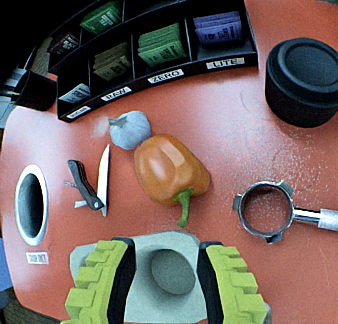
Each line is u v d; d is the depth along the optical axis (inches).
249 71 9.38
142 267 10.95
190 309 9.77
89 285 2.85
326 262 10.21
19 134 12.99
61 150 12.05
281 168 9.96
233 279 3.59
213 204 10.78
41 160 12.58
